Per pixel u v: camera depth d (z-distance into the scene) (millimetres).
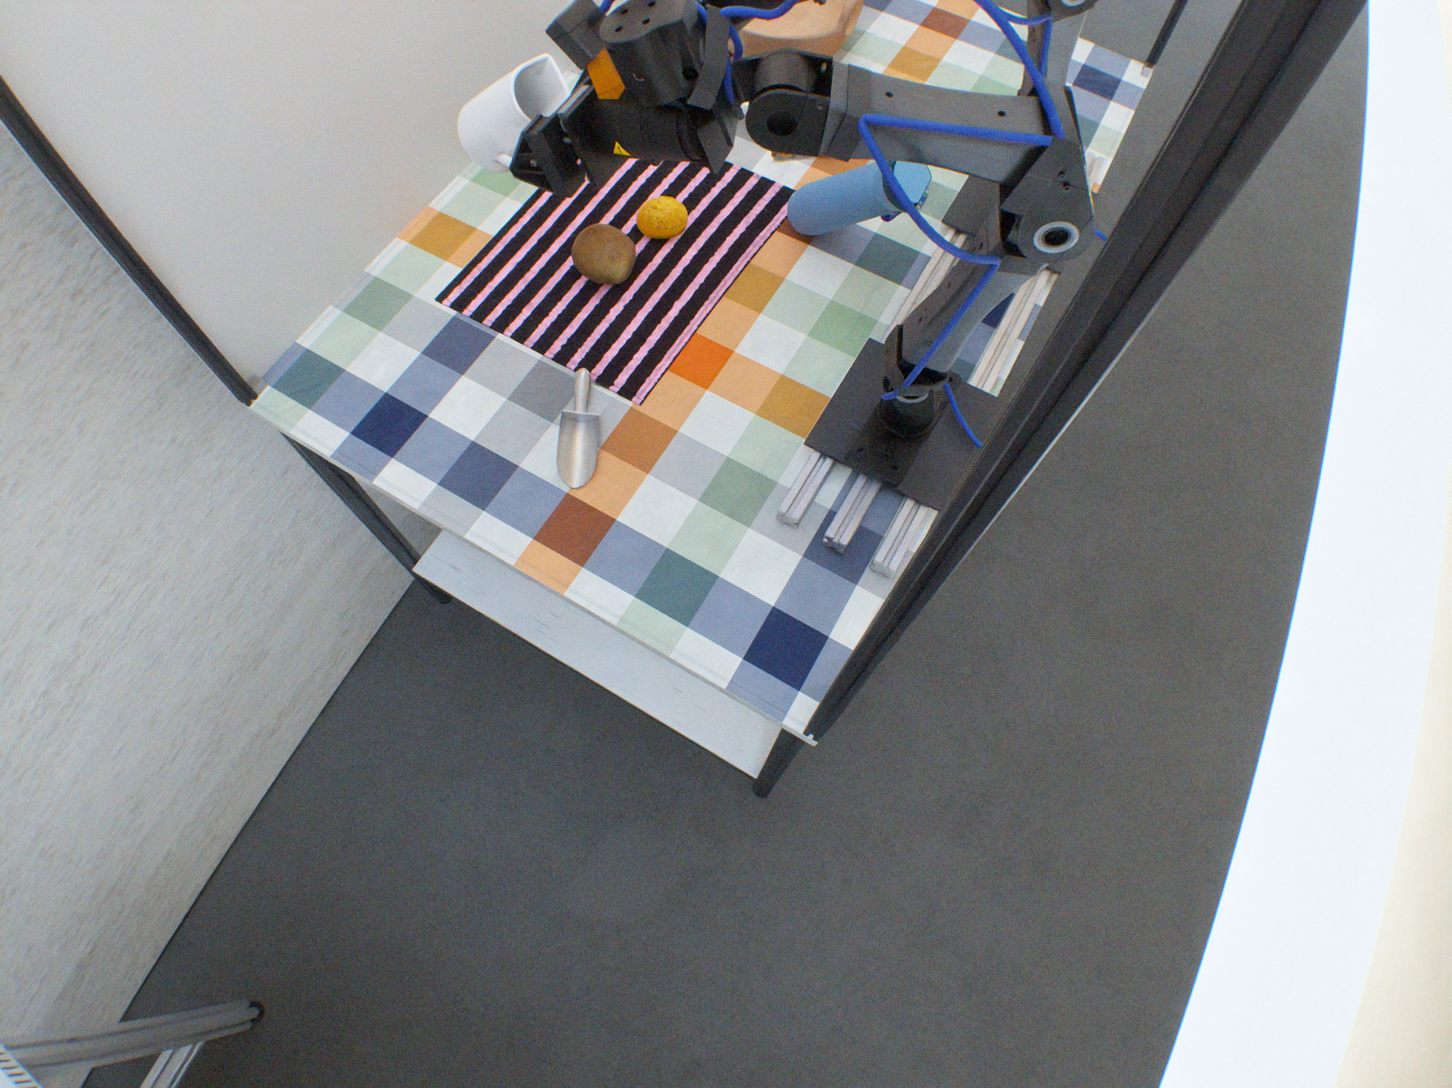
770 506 1010
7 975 1106
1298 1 139
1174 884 1598
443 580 1611
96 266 842
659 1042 1482
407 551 1587
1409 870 1535
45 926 1164
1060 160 587
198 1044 1279
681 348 1104
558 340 1108
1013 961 1542
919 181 978
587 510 1005
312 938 1545
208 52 782
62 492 925
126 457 996
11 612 918
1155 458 2019
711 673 921
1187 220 188
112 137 736
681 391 1080
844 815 1660
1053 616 1843
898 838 1642
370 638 1788
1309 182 2467
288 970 1517
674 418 1062
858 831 1647
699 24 584
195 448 1101
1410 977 1372
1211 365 2143
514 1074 1453
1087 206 630
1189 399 2095
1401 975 1400
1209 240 2338
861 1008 1509
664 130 639
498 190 1231
